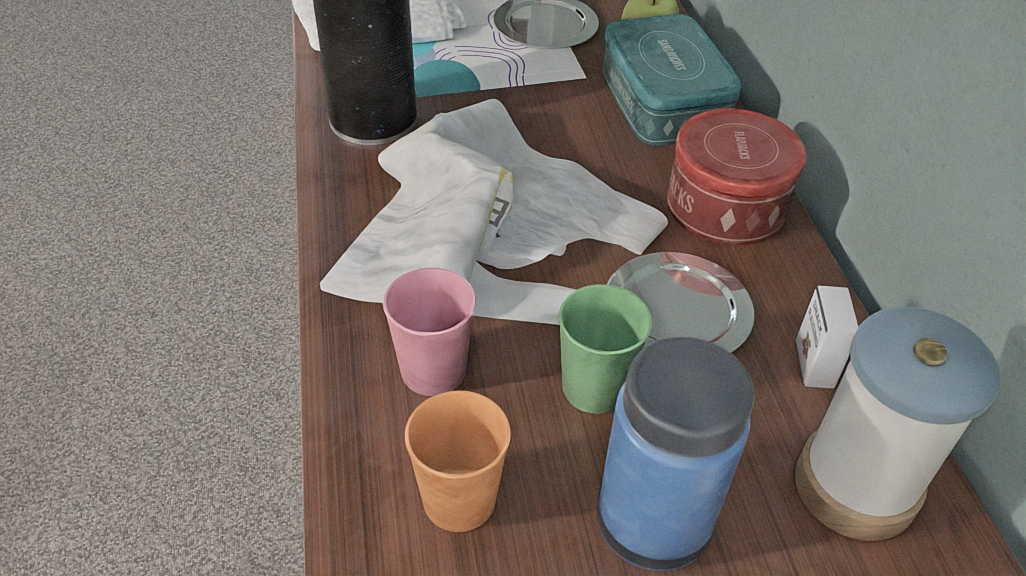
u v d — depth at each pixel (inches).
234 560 63.17
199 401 72.50
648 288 34.11
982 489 29.63
